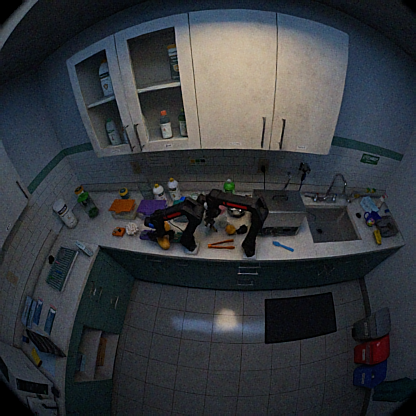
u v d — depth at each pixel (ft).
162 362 3.850
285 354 3.816
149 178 4.786
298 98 2.050
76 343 2.264
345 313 4.309
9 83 1.189
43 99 2.723
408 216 2.897
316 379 2.836
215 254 3.550
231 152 4.006
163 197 4.356
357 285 4.937
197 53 1.748
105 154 3.030
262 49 1.623
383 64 1.580
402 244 2.913
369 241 3.270
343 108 2.768
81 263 3.375
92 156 4.286
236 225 4.040
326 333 3.991
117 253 4.248
